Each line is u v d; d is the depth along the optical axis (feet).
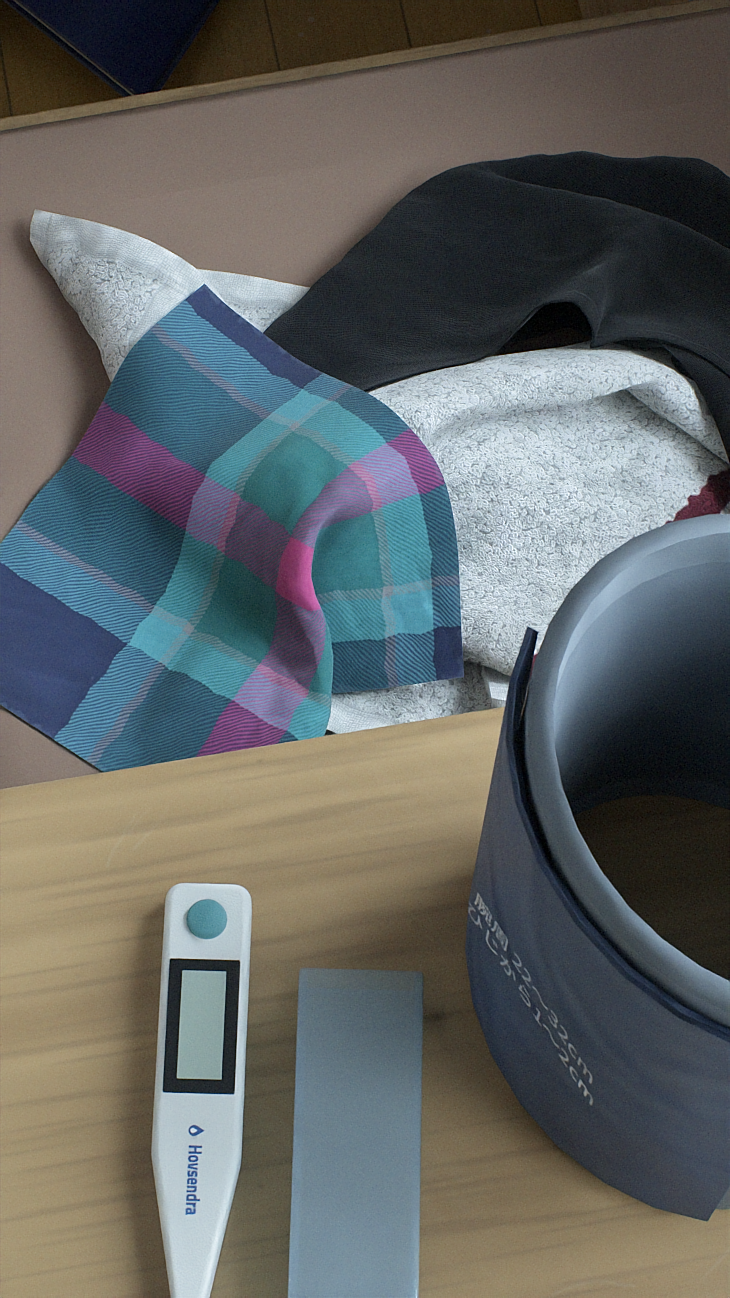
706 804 2.077
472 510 3.024
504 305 3.184
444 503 2.985
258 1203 1.946
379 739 2.091
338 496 2.935
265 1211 1.944
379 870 2.049
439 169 3.321
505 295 3.195
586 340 3.230
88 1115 1.968
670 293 3.169
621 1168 1.887
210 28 5.140
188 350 3.107
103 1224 1.937
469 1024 2.003
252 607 3.019
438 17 5.163
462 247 3.219
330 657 2.973
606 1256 1.937
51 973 2.010
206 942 1.989
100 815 2.061
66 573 3.086
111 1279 1.922
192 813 2.063
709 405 3.013
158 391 3.090
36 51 5.109
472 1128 1.972
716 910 2.043
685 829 2.068
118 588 3.081
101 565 3.091
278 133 3.343
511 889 1.712
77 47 4.928
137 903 2.034
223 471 3.015
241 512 3.005
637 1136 1.805
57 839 2.052
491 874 1.783
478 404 2.993
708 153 3.340
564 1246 1.939
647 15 3.572
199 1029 1.959
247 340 3.122
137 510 3.084
